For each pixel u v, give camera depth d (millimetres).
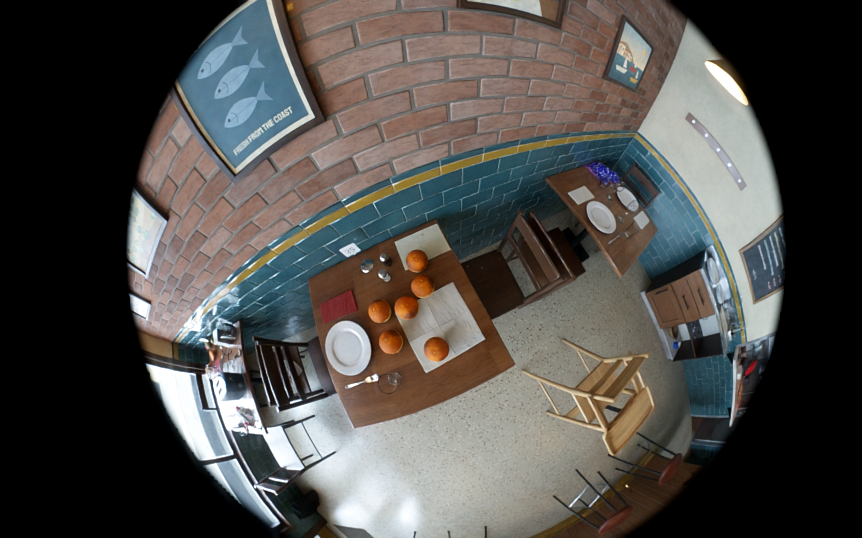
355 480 731
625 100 657
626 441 390
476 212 1124
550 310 1477
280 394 501
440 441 1022
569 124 749
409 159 602
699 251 817
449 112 508
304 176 435
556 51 365
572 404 1101
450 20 234
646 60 327
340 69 252
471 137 633
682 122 551
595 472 671
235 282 504
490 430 1063
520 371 1273
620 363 631
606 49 332
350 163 498
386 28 208
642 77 450
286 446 526
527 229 847
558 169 1110
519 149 795
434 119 507
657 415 799
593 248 1728
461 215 1077
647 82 503
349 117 374
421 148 588
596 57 381
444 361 686
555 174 1152
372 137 463
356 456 882
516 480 795
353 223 717
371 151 503
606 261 1661
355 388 618
